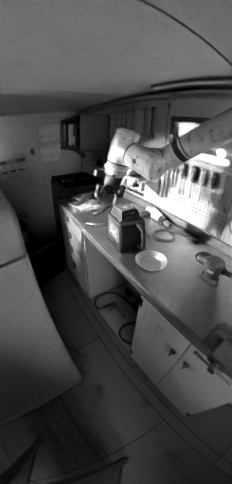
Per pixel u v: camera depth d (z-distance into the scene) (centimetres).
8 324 45.8
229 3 10.0
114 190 79.4
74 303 166.0
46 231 245.7
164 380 82.1
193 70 51.6
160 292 70.6
